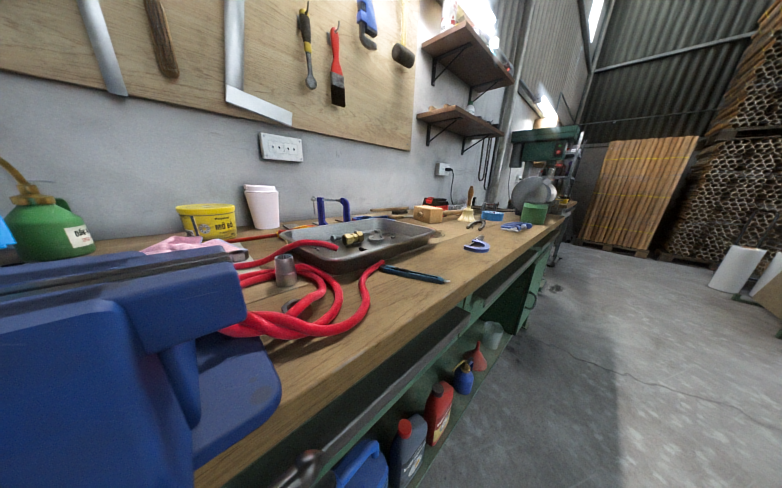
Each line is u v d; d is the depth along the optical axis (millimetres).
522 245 620
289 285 323
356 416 223
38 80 390
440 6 1029
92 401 62
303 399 169
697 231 3023
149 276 86
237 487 168
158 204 536
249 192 602
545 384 1112
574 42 2891
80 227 392
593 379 1156
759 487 757
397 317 263
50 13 373
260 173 675
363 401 238
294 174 749
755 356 1382
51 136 412
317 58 690
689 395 1091
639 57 3667
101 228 483
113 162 471
